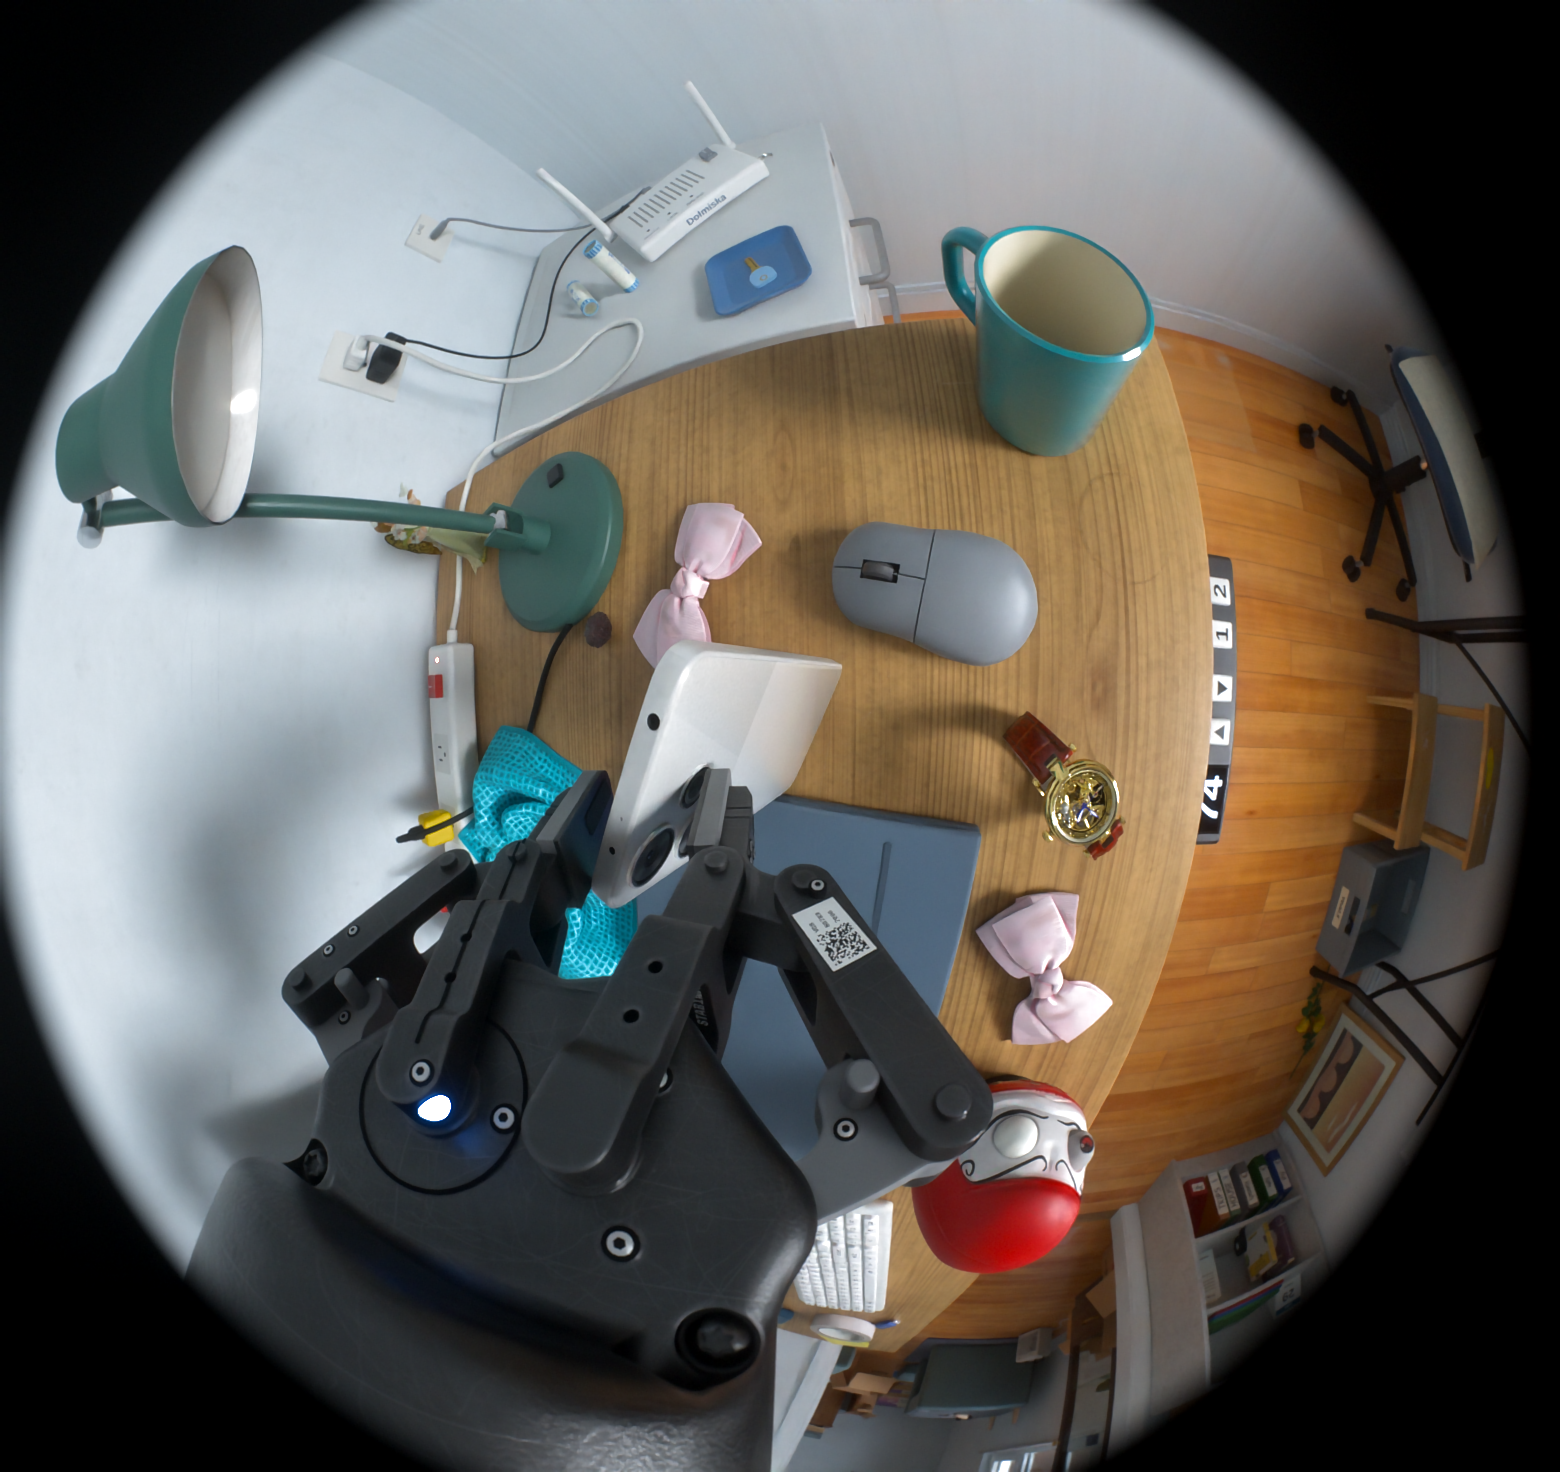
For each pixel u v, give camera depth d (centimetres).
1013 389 14.9
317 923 29.8
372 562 36.9
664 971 6.0
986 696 22.0
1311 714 48.9
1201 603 16.1
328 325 22.1
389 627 40.2
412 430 38.0
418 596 43.6
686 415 27.7
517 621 36.0
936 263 64.2
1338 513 35.9
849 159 40.4
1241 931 59.0
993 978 22.5
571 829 10.6
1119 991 19.0
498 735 35.4
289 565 27.1
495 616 37.4
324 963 5.4
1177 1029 65.9
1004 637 18.8
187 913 14.7
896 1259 26.1
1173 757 17.6
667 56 18.0
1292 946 49.1
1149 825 18.3
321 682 32.4
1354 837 39.0
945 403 21.0
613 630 31.4
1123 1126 70.1
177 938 12.8
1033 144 25.4
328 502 15.6
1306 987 43.6
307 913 28.9
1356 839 38.4
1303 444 38.2
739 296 32.6
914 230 55.8
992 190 39.7
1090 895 20.0
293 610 28.4
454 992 5.2
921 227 54.6
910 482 22.5
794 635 26.1
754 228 31.4
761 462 25.9
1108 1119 72.7
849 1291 27.1
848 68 20.4
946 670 22.8
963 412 20.6
